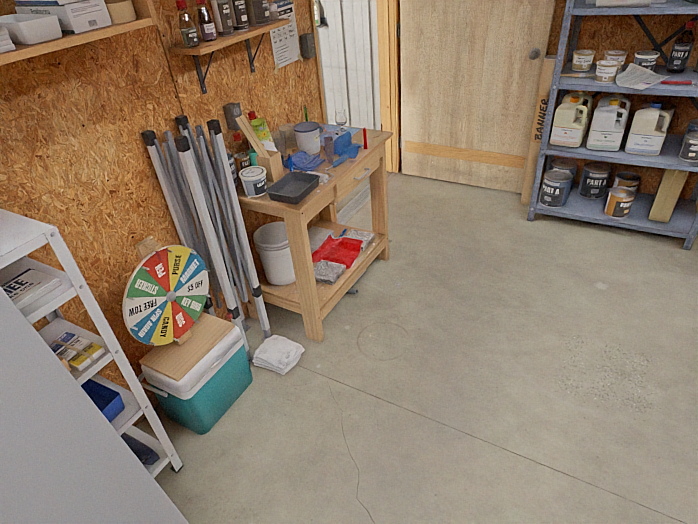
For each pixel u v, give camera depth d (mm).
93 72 1548
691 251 2737
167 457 1825
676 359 2135
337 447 1925
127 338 1928
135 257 1864
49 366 1188
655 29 2619
